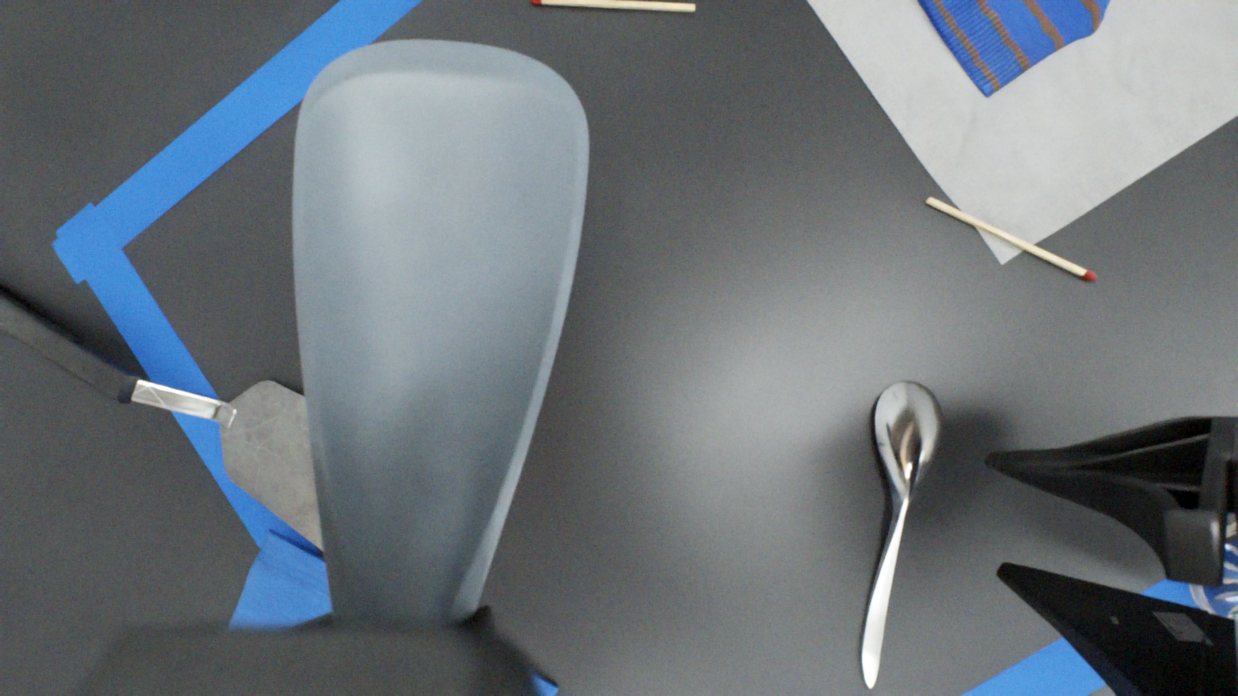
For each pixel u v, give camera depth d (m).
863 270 0.303
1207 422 0.205
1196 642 0.205
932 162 0.297
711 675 0.320
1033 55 0.287
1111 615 0.225
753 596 0.315
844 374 0.306
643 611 0.323
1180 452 0.197
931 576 0.304
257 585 0.344
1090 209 0.289
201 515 0.354
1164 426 0.214
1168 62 0.282
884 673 0.308
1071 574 0.296
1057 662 0.298
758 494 0.313
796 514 0.311
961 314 0.298
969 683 0.303
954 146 0.295
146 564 0.360
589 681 0.328
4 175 0.363
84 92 0.355
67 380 0.362
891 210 0.301
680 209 0.314
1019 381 0.296
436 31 0.327
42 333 0.335
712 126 0.310
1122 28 0.284
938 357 0.300
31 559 0.370
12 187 0.363
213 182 0.346
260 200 0.343
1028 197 0.292
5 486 0.370
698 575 0.319
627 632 0.324
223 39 0.343
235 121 0.343
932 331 0.300
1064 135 0.289
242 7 0.340
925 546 0.304
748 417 0.313
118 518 0.361
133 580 0.361
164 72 0.348
